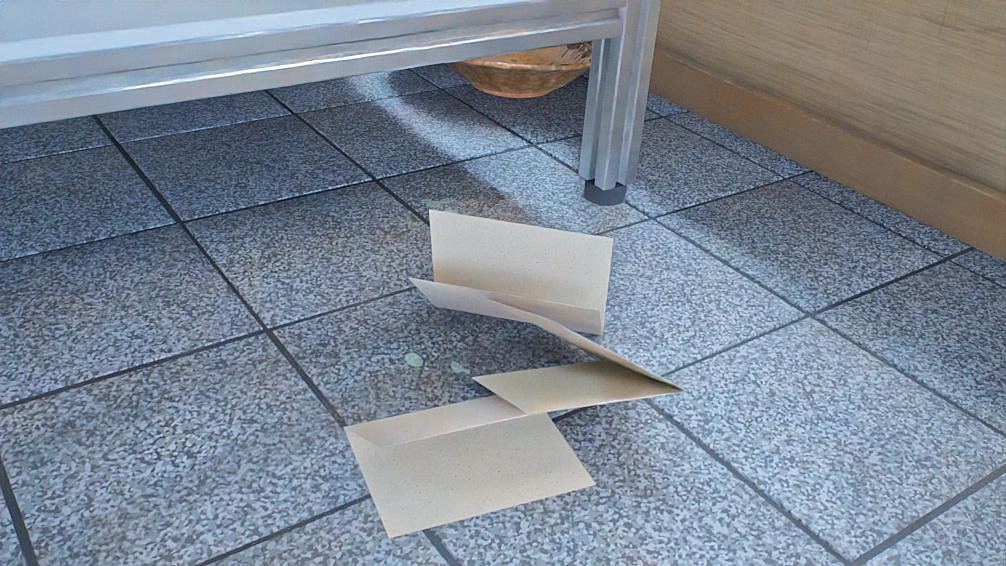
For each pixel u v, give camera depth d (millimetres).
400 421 647
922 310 850
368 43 754
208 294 794
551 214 962
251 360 721
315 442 648
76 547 556
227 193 954
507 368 734
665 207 993
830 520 617
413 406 687
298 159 1033
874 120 1040
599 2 855
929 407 728
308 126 1118
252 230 893
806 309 839
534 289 762
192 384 692
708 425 691
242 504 594
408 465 633
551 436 668
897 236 972
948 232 979
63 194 928
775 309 835
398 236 901
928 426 708
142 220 895
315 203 948
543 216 957
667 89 1263
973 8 921
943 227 982
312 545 569
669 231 947
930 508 633
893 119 1021
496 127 1149
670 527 601
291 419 666
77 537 562
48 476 603
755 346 783
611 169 962
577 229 938
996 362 787
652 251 910
